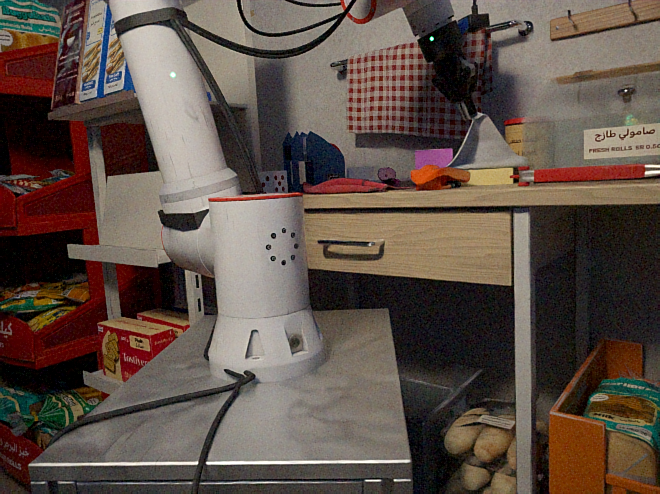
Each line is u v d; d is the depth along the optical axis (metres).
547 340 1.146
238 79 1.182
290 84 1.506
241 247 0.583
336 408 0.508
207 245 0.628
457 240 0.800
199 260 0.664
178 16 0.646
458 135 1.134
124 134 1.552
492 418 0.927
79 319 1.466
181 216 0.673
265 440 0.454
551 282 1.124
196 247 0.657
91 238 1.483
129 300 1.587
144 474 0.429
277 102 1.547
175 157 0.679
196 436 0.468
